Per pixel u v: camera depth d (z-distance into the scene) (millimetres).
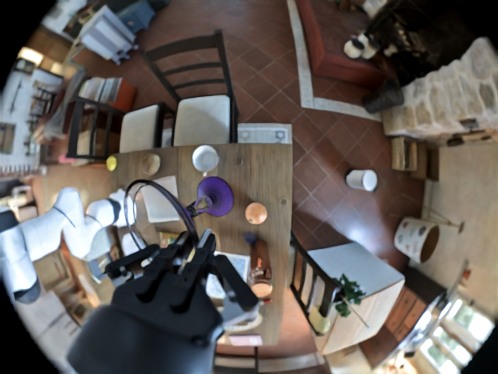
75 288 1436
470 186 633
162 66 1222
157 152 588
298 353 1678
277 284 660
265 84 1291
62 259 1315
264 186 615
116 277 75
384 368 744
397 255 1526
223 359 1619
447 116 503
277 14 1183
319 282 1057
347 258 1194
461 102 322
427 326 649
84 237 289
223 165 603
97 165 995
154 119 854
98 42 561
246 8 1158
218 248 634
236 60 1255
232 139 904
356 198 1417
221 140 874
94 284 982
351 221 1439
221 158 600
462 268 532
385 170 1402
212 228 625
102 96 808
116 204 490
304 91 1307
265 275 406
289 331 1583
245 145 598
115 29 620
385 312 716
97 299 936
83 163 812
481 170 447
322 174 1385
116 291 59
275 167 609
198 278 102
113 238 758
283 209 625
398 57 892
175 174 600
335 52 919
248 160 604
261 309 675
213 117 858
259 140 1332
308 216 1418
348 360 1302
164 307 64
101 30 455
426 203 1402
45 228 124
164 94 1263
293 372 1133
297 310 1536
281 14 1183
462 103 316
